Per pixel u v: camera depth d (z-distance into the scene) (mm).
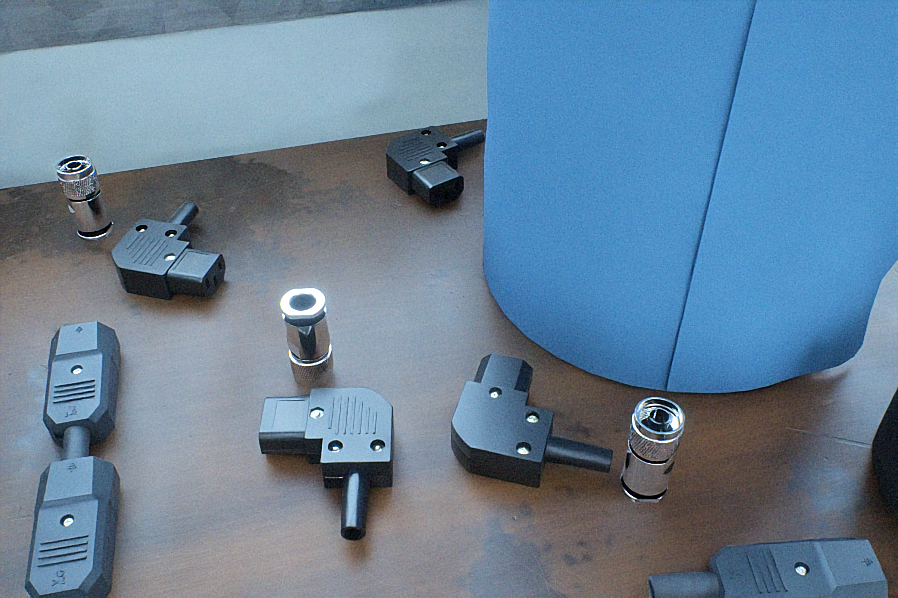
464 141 539
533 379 404
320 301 379
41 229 490
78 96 519
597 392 398
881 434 362
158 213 502
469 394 374
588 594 323
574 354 405
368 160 543
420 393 398
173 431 381
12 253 474
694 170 320
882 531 343
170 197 513
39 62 501
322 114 570
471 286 453
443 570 331
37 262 469
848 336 390
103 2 488
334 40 540
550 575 329
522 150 365
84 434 365
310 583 327
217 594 323
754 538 341
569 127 335
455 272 462
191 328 430
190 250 450
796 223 331
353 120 579
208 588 325
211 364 412
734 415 388
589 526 345
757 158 311
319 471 365
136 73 520
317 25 531
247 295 448
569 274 377
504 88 363
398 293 449
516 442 354
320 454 363
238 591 324
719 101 301
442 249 476
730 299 356
